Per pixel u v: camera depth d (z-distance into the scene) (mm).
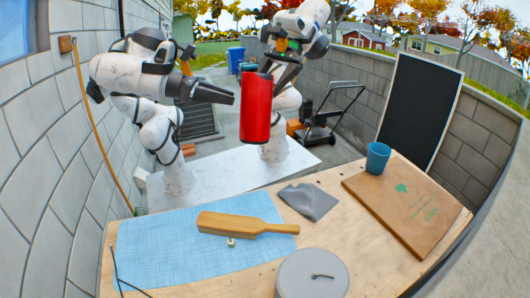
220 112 3637
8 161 232
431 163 1486
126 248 513
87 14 710
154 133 669
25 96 321
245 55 6674
